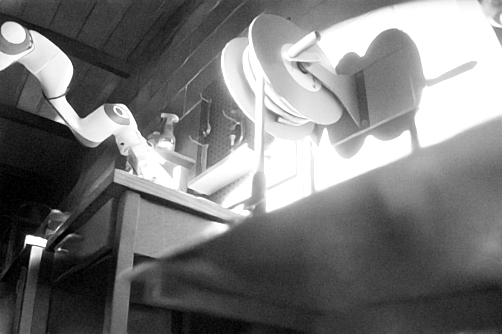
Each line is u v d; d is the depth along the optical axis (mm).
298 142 1067
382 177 103
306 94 850
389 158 95
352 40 988
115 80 2853
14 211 5166
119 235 769
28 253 1279
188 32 1942
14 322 1211
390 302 249
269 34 802
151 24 2296
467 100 713
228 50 860
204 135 1513
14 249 5136
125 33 2373
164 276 222
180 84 1902
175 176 913
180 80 1911
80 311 1303
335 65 1036
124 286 763
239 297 261
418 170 97
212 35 1701
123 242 770
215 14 1714
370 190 110
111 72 2633
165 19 2246
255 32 774
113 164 2583
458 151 86
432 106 781
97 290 1164
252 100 887
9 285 1429
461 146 84
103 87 2944
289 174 1113
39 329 1221
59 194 3937
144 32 2368
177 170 912
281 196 1165
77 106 3180
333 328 289
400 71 854
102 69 2730
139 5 2131
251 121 1303
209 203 889
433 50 777
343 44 1015
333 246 159
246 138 1314
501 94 648
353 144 960
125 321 758
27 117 3239
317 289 230
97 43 2464
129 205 784
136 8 2156
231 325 1280
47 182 4420
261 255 176
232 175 1304
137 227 805
